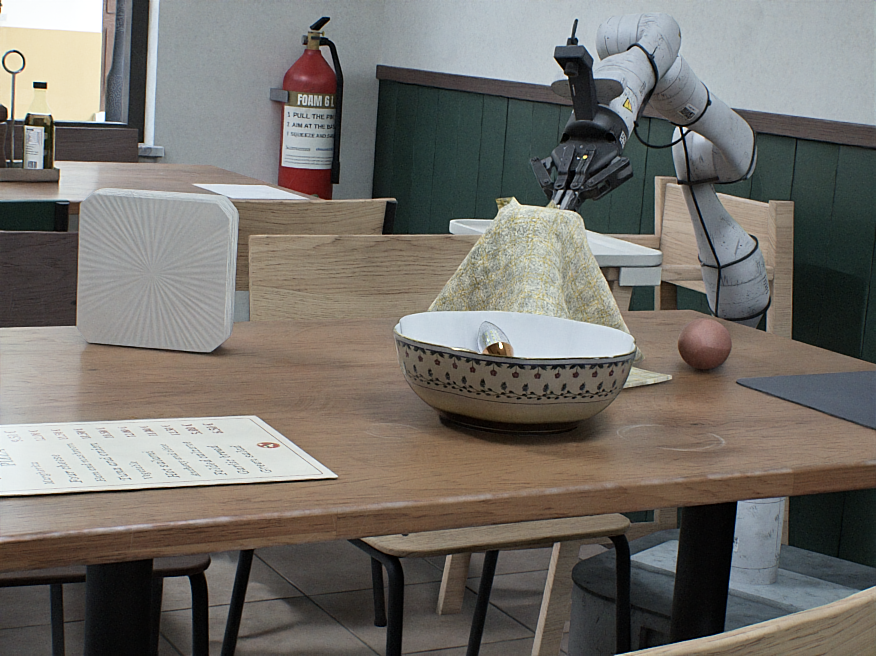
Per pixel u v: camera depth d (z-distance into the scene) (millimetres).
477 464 1456
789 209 2933
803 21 3142
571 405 1543
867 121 2999
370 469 1415
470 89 4207
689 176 2356
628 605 2362
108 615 1602
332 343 1948
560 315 1756
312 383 1729
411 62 4530
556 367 1512
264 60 4526
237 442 1461
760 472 1504
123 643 1609
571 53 1918
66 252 2340
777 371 1969
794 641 969
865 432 1685
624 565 2354
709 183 2375
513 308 1779
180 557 2066
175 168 3899
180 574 2028
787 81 3186
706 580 1960
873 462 1570
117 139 4281
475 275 1844
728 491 1488
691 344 1914
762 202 2995
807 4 3132
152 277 1829
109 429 1475
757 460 1540
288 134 4472
